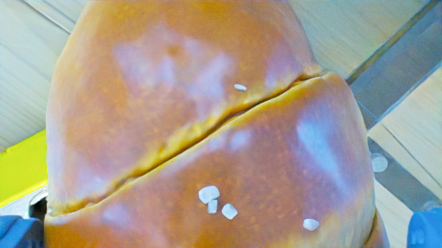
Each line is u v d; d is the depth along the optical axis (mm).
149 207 96
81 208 105
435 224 109
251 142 97
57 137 107
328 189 103
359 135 115
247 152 97
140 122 99
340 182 105
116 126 100
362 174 111
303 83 107
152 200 96
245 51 103
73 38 112
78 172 103
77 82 106
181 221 96
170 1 105
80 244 103
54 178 110
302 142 101
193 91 99
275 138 99
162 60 100
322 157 103
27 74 311
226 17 104
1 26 301
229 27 103
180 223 96
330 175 104
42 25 303
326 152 104
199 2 105
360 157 112
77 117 104
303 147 101
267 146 98
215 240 96
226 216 95
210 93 99
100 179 101
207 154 96
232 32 103
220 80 100
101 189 101
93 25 109
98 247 101
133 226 97
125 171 99
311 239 101
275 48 106
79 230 103
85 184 102
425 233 111
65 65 111
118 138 100
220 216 96
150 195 96
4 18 300
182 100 98
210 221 96
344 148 108
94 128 101
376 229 117
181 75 99
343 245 106
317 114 105
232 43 102
